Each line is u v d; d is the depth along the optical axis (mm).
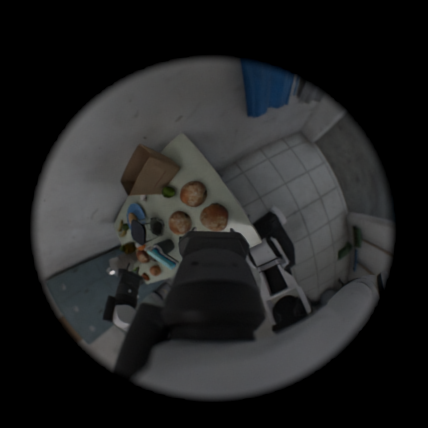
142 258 530
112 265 451
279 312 272
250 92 162
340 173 552
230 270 79
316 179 715
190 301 53
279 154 787
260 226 866
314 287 951
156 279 624
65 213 205
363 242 398
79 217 322
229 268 81
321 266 878
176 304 53
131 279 313
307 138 591
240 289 63
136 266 597
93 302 526
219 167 945
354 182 473
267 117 386
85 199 289
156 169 285
